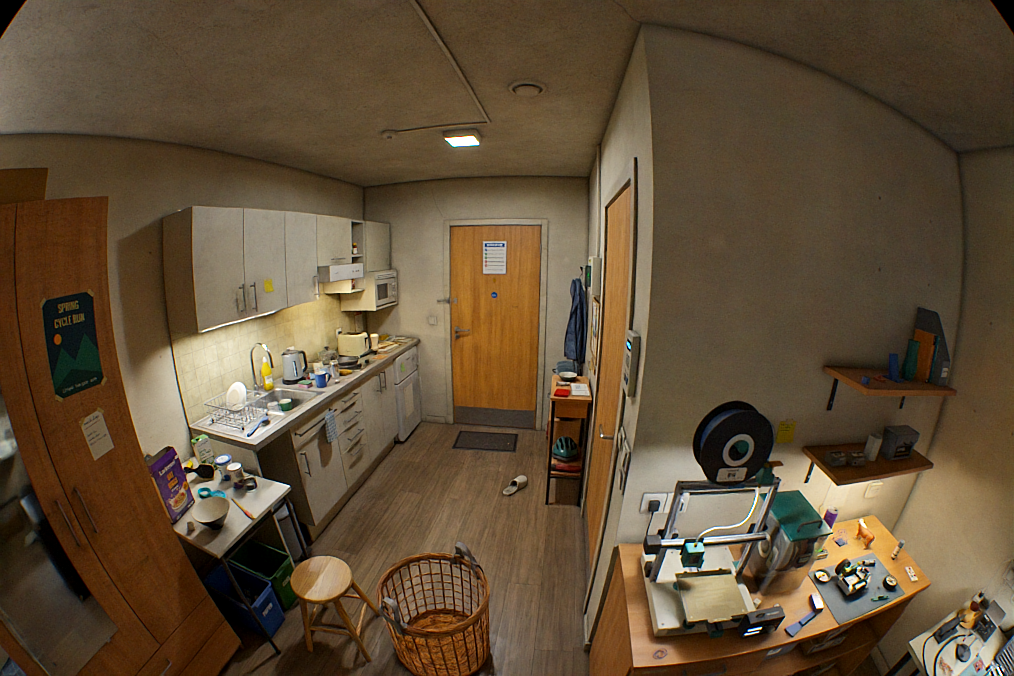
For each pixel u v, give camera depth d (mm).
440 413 3977
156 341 1358
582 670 1307
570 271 3415
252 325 2139
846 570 753
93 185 784
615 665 893
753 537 840
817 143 773
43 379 449
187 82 741
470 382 3837
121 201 983
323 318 3012
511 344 3675
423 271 3600
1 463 246
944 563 620
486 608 1321
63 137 506
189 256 1310
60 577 360
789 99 750
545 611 1687
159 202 1232
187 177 1380
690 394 1054
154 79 609
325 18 687
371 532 2250
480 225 3411
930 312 745
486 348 3720
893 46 339
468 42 961
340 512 2416
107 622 480
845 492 1054
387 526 2329
